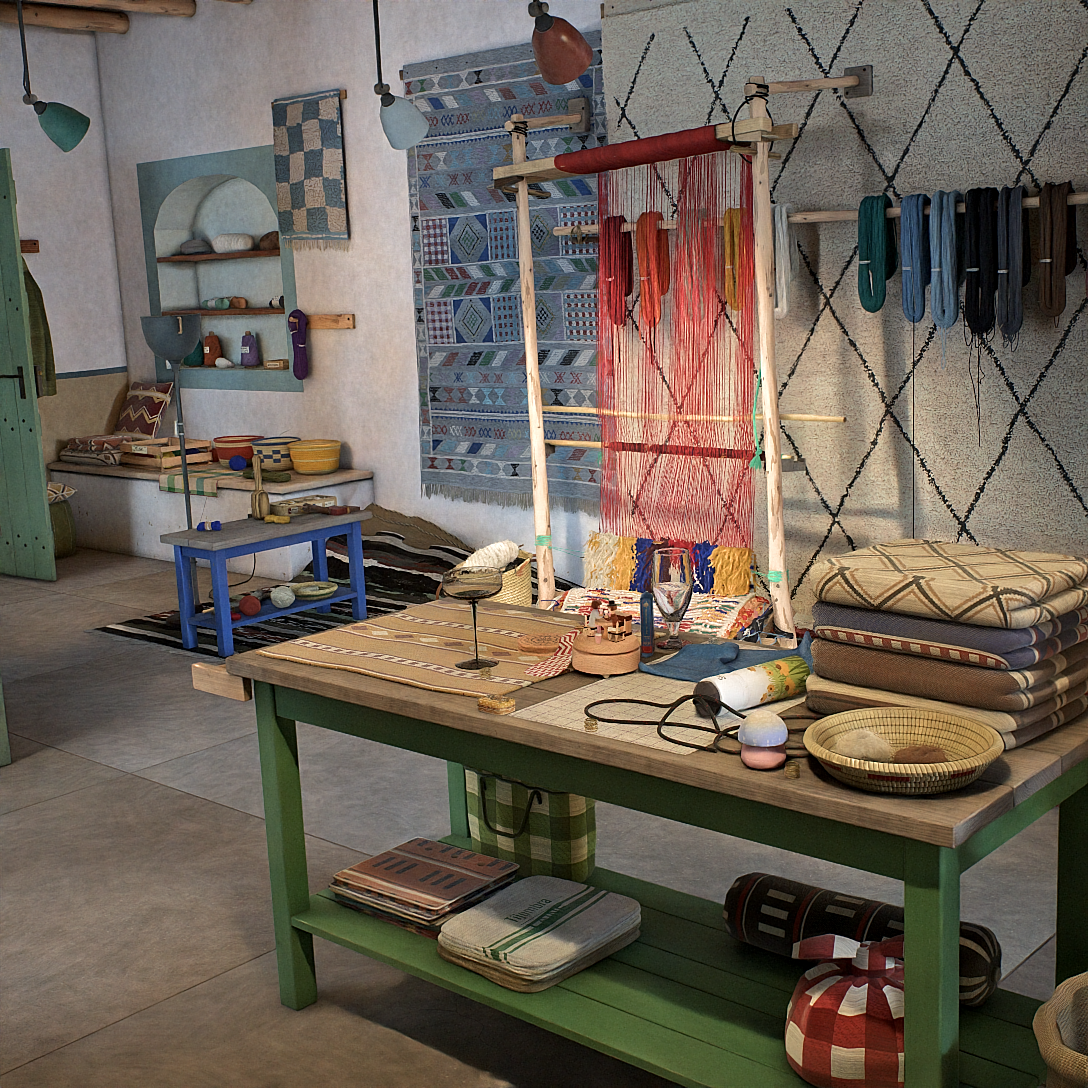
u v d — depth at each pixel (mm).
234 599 6714
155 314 8405
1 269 7084
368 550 6991
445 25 6559
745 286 5054
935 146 5090
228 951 3205
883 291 5089
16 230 6977
